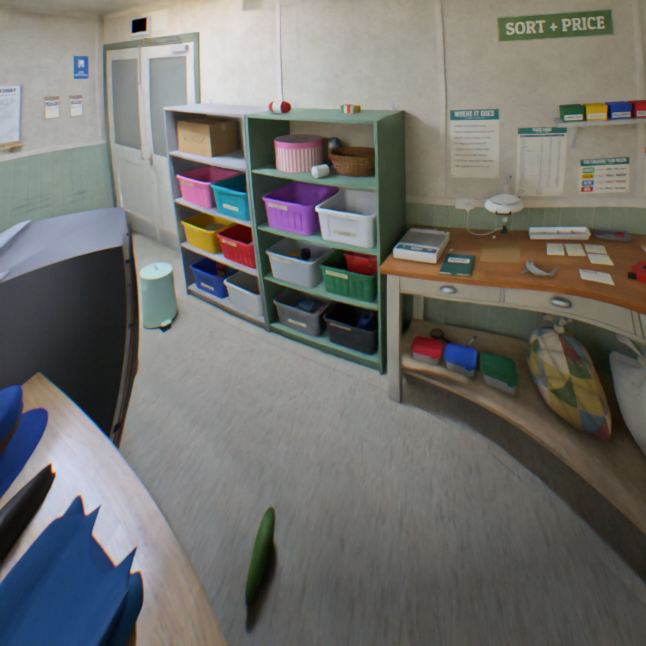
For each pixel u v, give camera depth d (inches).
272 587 47.67
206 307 92.24
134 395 67.19
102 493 31.58
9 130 114.48
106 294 48.10
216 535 51.04
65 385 45.71
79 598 28.02
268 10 108.09
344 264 88.52
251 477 54.41
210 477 55.21
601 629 47.29
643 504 50.16
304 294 96.16
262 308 83.95
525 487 53.36
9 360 43.13
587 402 53.57
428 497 51.75
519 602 47.18
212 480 54.91
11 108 115.35
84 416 36.60
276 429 59.06
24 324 43.54
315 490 52.56
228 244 91.69
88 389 46.91
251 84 109.79
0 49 113.87
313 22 101.07
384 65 91.64
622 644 47.08
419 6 88.40
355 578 47.44
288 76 103.91
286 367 71.01
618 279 50.16
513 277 55.10
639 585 49.86
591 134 69.46
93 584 28.18
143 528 29.46
